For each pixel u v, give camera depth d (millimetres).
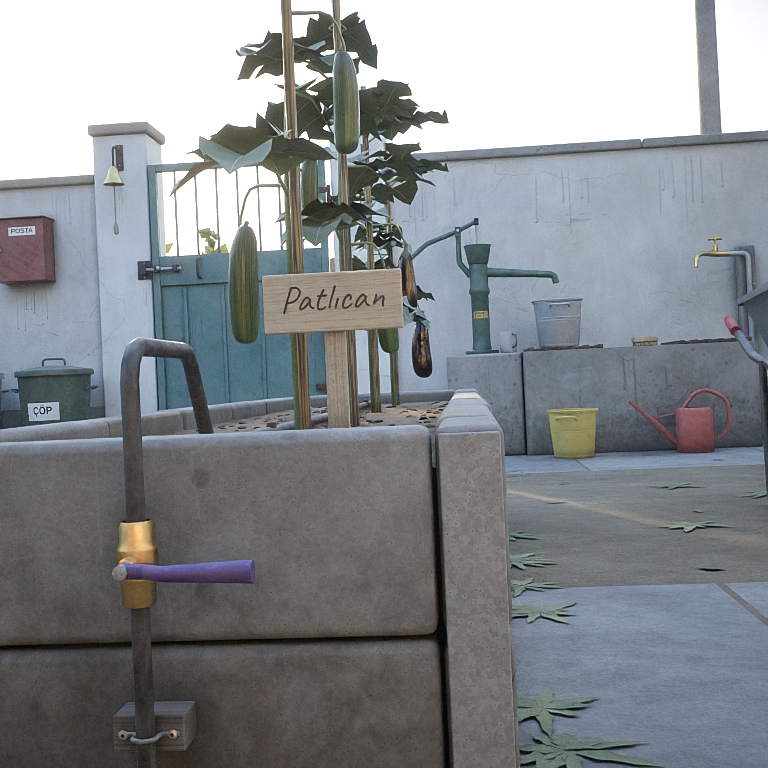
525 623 1609
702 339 5320
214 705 859
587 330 5370
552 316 4994
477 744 843
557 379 4849
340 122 1306
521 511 2920
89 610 867
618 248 5357
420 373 2832
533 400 4858
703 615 1607
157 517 863
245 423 2019
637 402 4817
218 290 5491
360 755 848
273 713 855
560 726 1135
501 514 841
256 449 855
